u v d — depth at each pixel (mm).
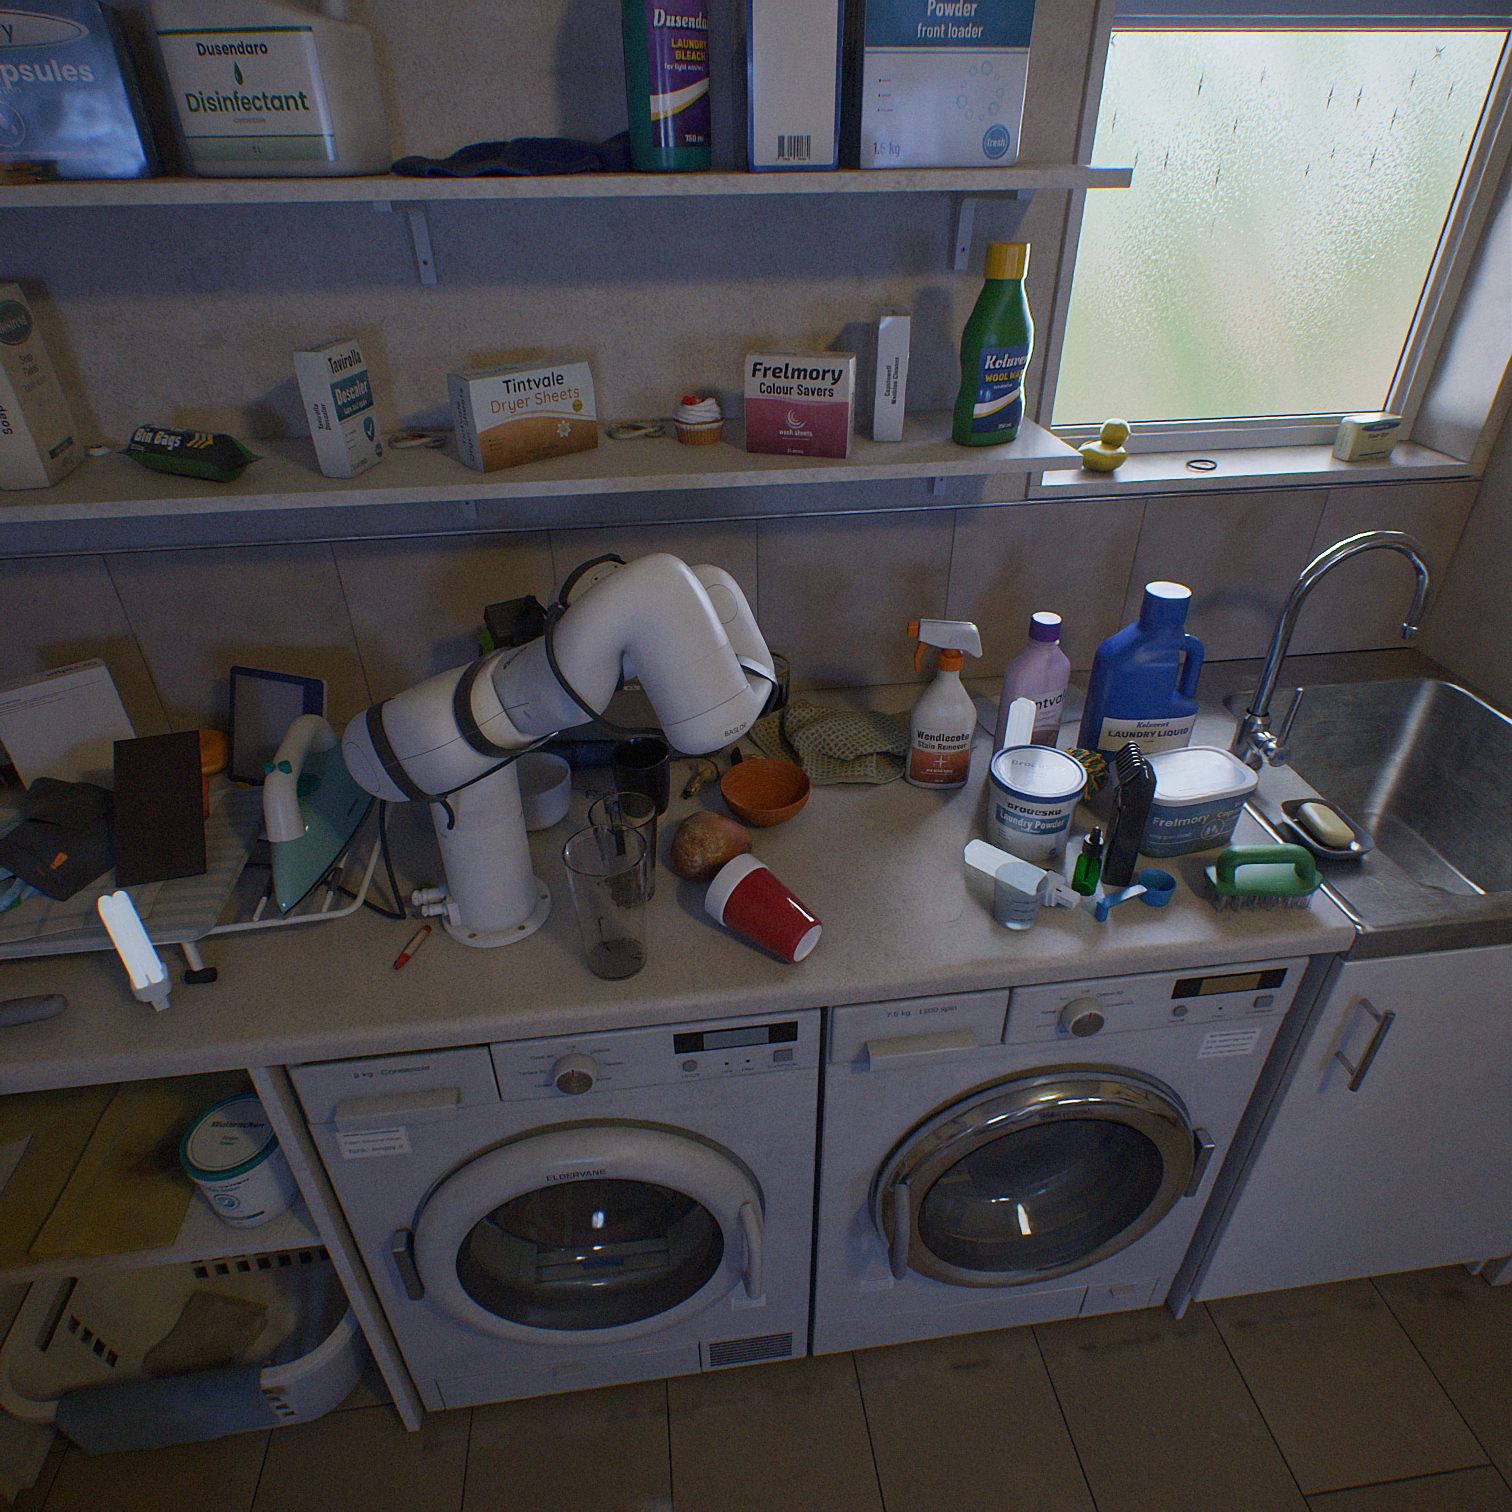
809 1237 1354
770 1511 1383
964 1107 1212
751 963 1062
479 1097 1105
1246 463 1523
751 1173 1267
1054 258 1282
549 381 1135
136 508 1061
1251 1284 1528
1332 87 1353
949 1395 1508
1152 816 1178
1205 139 1367
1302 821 1241
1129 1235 1376
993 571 1507
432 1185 1194
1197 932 1096
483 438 1109
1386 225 1462
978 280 1284
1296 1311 1610
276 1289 1652
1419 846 1641
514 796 1036
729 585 906
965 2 980
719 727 802
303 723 1100
